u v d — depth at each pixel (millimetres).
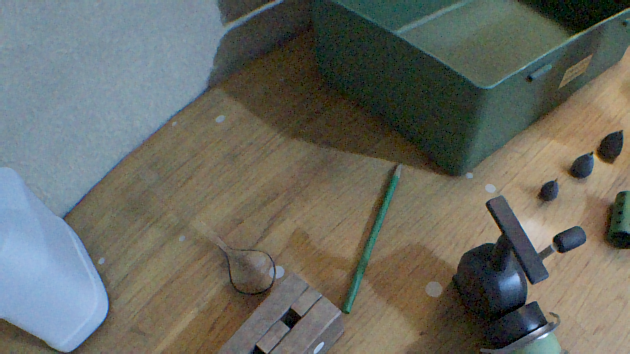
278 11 445
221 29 405
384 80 380
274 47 469
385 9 429
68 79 299
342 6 329
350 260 400
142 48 345
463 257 354
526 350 334
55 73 281
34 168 336
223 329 379
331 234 406
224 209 407
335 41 378
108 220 400
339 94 450
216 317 381
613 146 430
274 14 444
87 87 326
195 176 416
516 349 336
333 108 444
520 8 511
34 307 281
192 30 376
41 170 346
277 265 395
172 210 405
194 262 392
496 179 431
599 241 422
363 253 396
